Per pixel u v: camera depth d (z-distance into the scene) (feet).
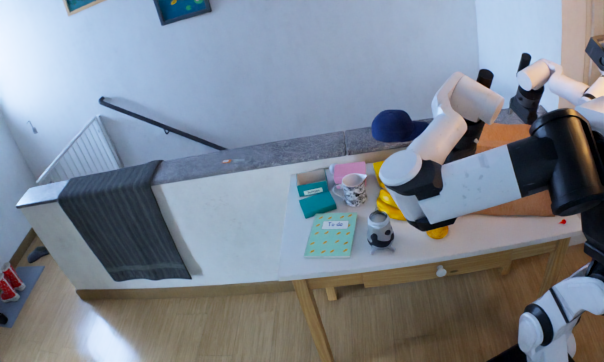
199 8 7.732
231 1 7.654
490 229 3.904
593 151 1.772
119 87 8.874
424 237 4.057
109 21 7.916
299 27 7.922
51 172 10.497
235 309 6.931
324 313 6.483
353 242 4.240
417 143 2.419
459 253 3.770
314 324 4.702
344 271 3.975
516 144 1.892
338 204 4.795
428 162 2.161
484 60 7.619
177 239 6.516
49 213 6.434
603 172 1.711
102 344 6.722
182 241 6.534
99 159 10.122
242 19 7.874
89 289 7.638
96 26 7.979
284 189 5.783
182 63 8.492
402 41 7.935
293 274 4.060
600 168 1.728
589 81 4.383
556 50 4.384
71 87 8.892
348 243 4.194
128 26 7.992
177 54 8.370
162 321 6.988
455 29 7.661
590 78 4.338
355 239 4.269
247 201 5.950
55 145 9.932
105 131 9.495
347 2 7.550
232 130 9.420
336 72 8.451
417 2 7.418
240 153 5.873
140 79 8.743
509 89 6.519
